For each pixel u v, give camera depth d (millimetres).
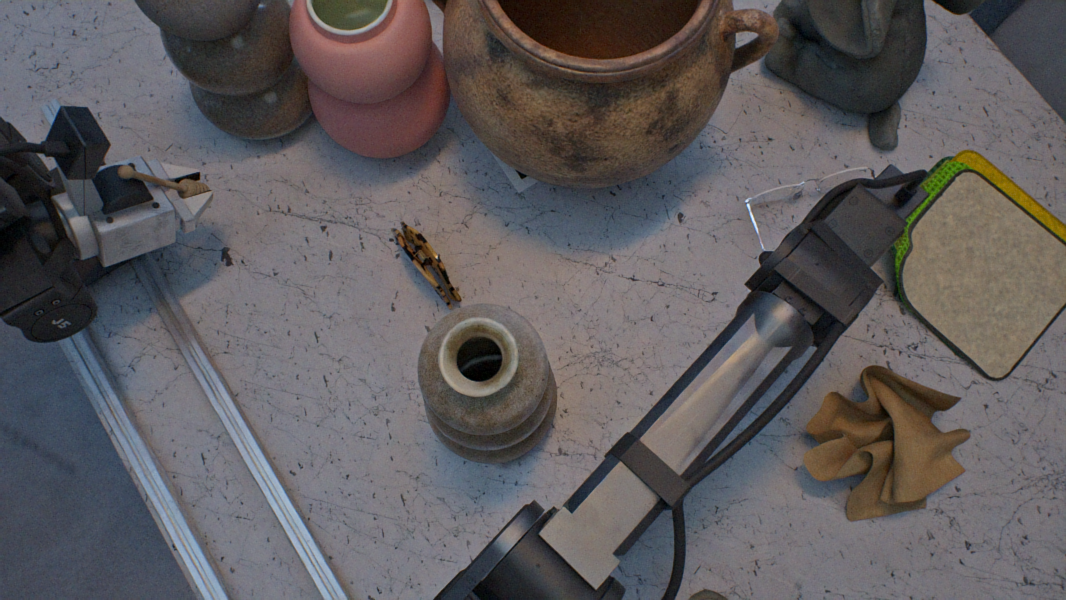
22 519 1556
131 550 1544
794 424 852
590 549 501
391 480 836
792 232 569
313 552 799
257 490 833
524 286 886
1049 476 842
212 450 842
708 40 697
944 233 894
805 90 924
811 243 564
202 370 845
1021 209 902
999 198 905
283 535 822
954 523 830
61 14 962
